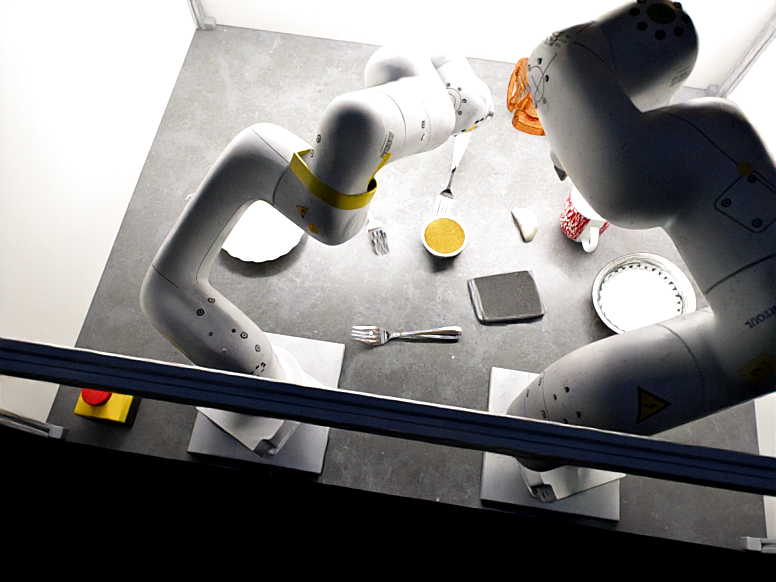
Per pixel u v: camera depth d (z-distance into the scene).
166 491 1.539
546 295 0.961
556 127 0.420
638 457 0.319
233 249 0.956
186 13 1.119
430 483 0.841
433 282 0.965
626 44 0.400
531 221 0.987
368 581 1.468
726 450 0.321
